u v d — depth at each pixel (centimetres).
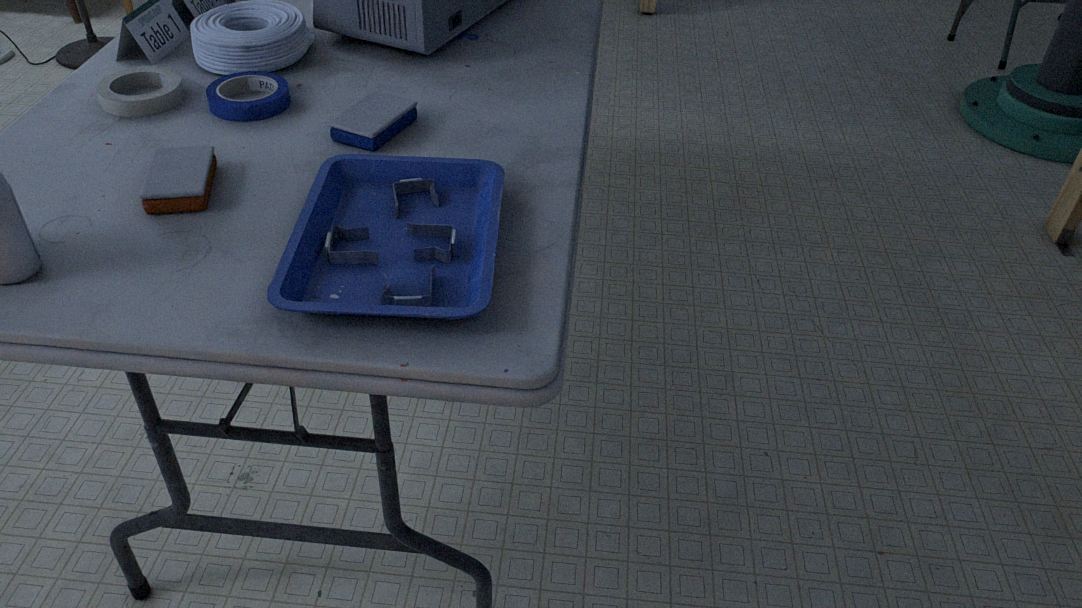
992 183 255.5
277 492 160.2
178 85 120.0
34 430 169.7
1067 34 263.8
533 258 95.5
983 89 294.3
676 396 182.9
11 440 167.6
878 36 340.0
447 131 117.2
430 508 158.5
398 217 100.1
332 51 136.0
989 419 180.8
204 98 122.3
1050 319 207.2
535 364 82.4
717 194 245.6
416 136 115.8
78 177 105.2
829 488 165.3
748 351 194.6
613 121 277.6
